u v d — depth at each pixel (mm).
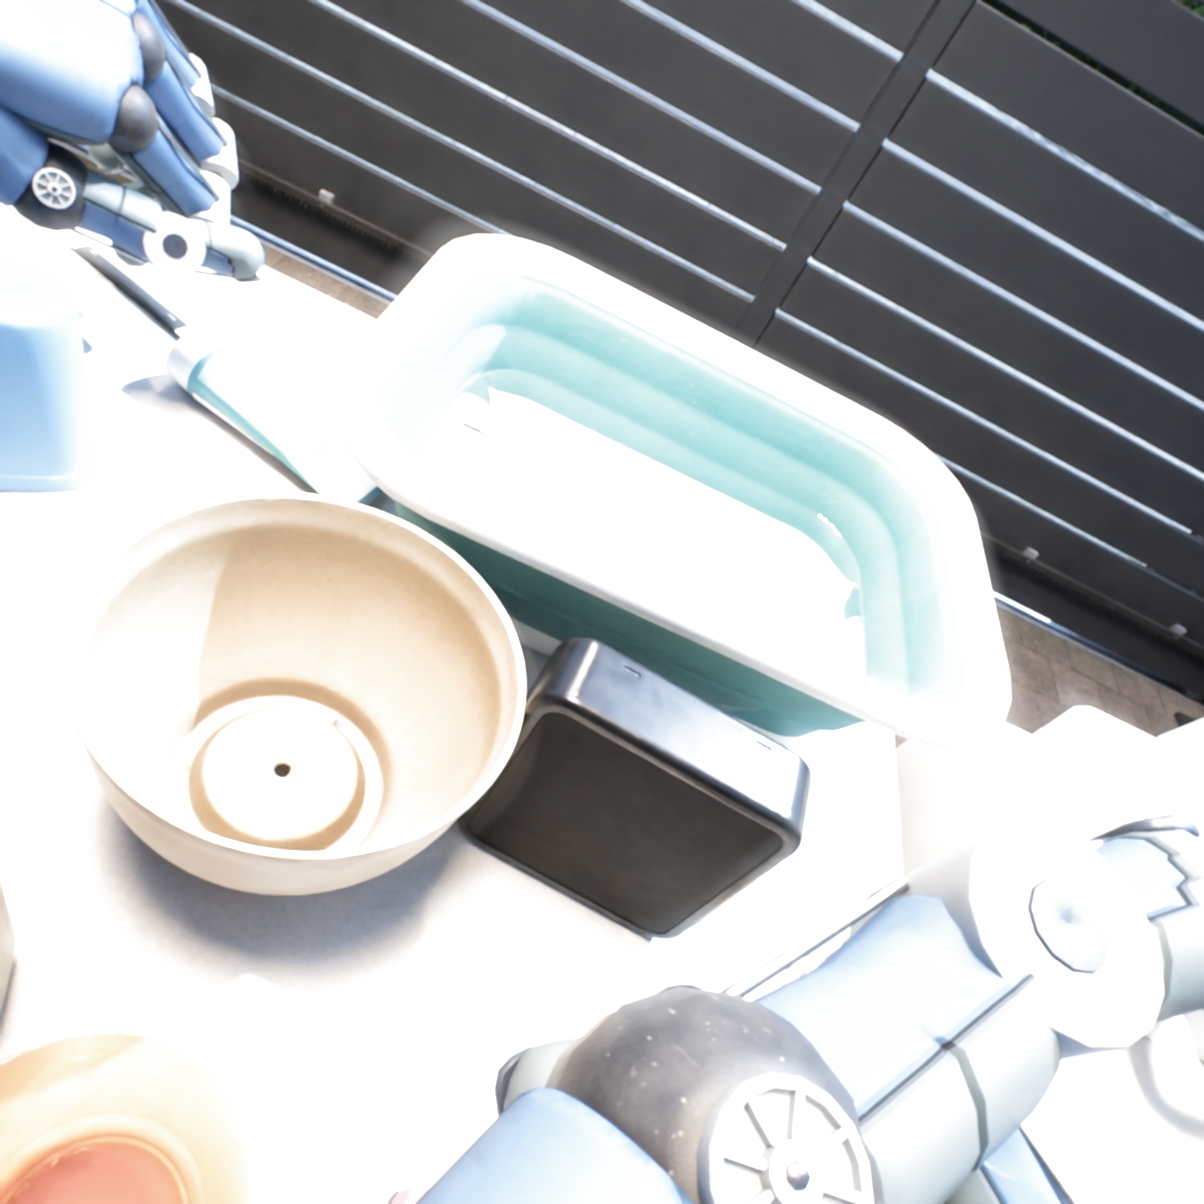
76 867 326
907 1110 87
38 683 364
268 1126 298
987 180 1616
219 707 385
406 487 357
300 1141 299
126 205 400
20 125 360
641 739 312
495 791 361
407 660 393
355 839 373
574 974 377
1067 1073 422
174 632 352
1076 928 107
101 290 536
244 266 443
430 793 362
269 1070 309
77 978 303
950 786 551
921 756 596
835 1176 77
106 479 446
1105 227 1628
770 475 592
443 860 387
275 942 337
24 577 392
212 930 331
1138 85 1467
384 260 1965
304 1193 290
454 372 510
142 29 381
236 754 364
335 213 1883
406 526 362
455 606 369
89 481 438
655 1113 80
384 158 1827
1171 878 122
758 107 1614
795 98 1591
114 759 312
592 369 568
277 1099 304
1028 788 504
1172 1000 114
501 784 357
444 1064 333
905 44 1497
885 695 393
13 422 392
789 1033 91
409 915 365
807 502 599
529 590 432
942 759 571
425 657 388
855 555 587
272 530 355
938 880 114
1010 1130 97
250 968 327
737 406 573
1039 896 108
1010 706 2013
